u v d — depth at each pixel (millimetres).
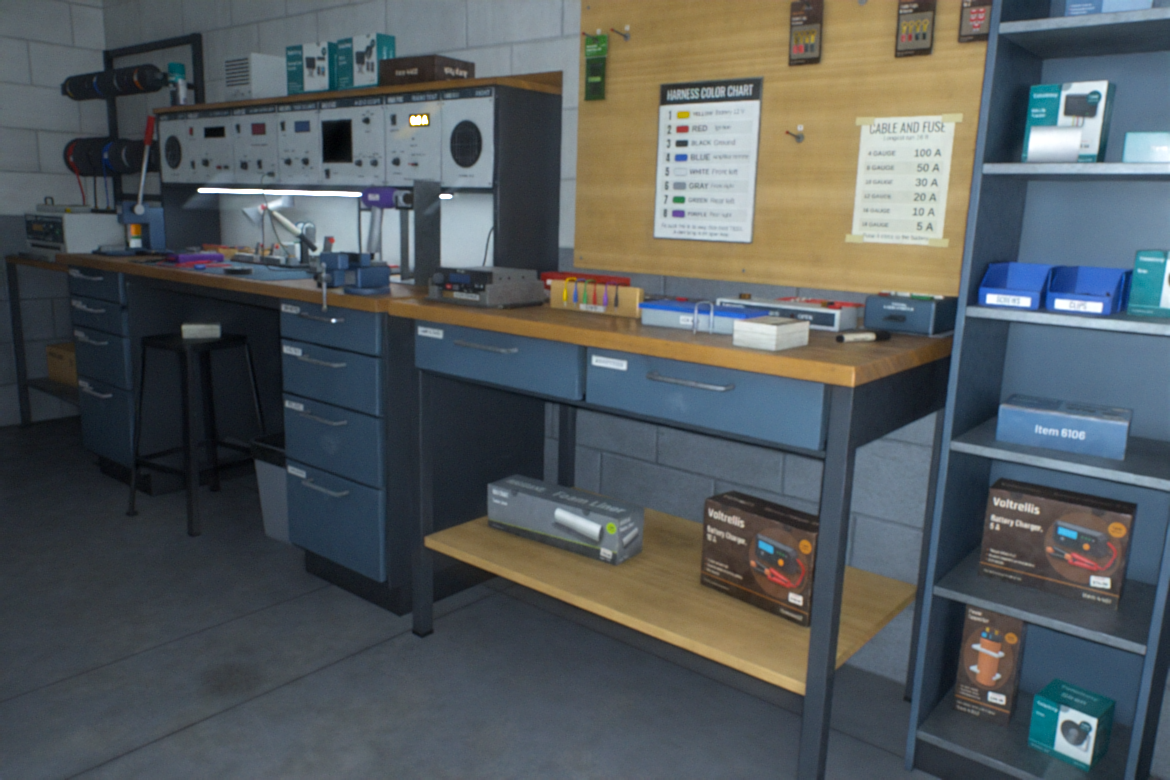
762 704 2110
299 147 3068
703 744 1946
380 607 2551
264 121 3181
